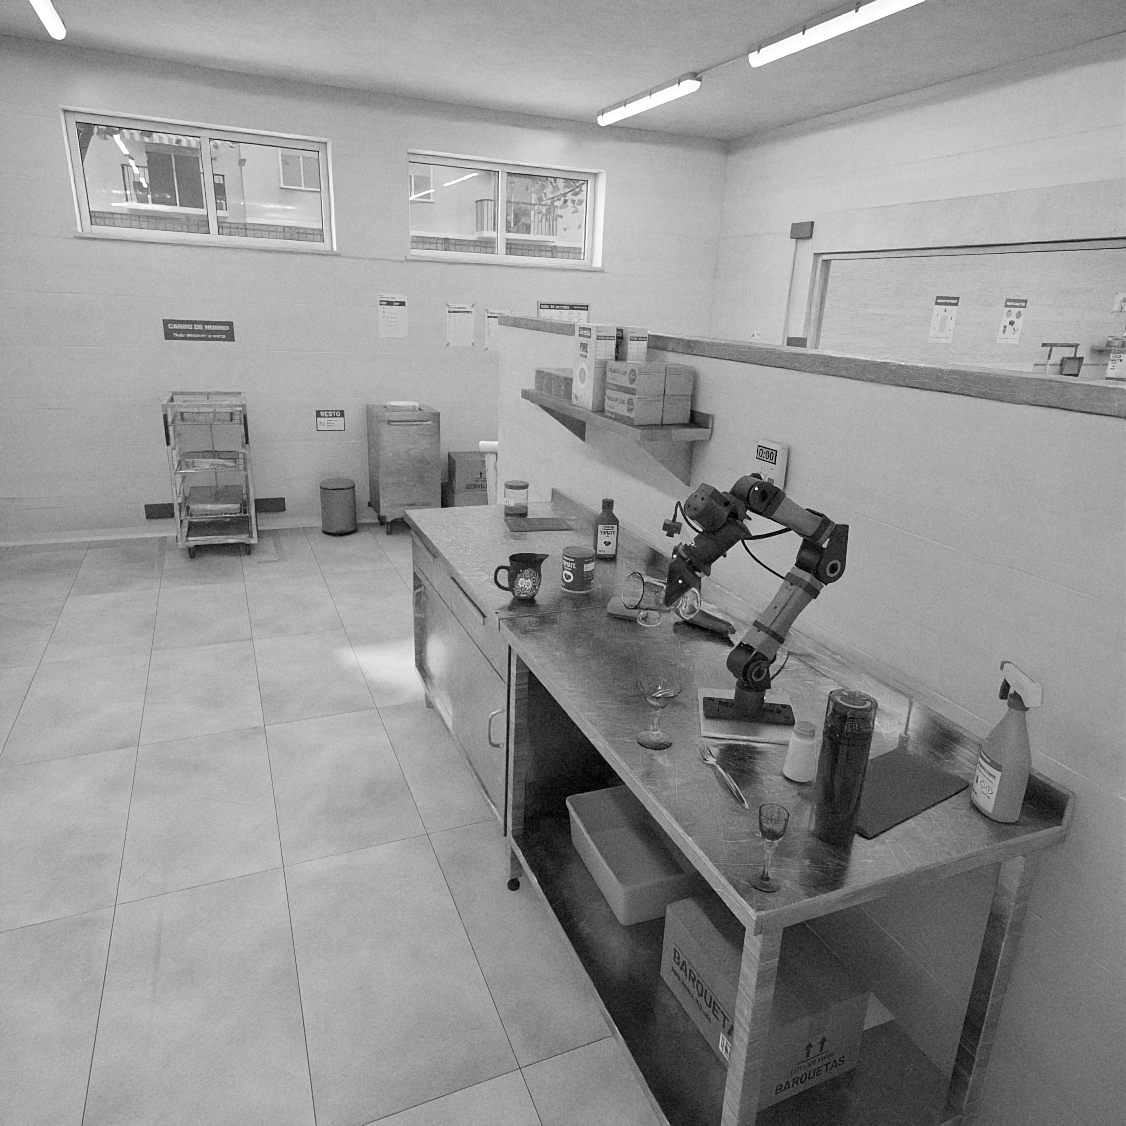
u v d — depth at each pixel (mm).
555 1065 1909
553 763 2435
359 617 4398
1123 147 3735
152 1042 1932
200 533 5268
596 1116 1799
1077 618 1432
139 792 2841
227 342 5435
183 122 5043
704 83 4739
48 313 5014
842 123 5273
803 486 2061
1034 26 3656
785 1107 1626
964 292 7773
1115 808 1404
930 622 1727
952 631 1677
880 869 1293
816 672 1968
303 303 5542
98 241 5001
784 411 2105
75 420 5238
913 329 7672
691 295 6663
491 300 6033
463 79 4885
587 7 3583
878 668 1877
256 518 5515
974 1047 1587
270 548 5470
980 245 4482
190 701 3457
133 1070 1866
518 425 3964
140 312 5194
